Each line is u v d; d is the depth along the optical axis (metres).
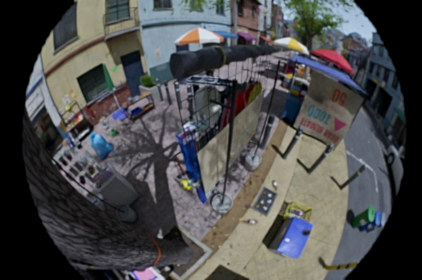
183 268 1.098
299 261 0.959
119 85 3.920
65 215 0.106
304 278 0.642
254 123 1.768
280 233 1.323
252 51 0.688
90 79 2.783
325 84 1.949
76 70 2.073
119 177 1.563
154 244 0.612
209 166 1.061
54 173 0.129
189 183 1.942
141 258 0.388
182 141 0.750
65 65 1.536
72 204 0.163
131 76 4.314
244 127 1.423
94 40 2.066
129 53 3.688
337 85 1.721
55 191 0.108
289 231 1.161
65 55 1.328
